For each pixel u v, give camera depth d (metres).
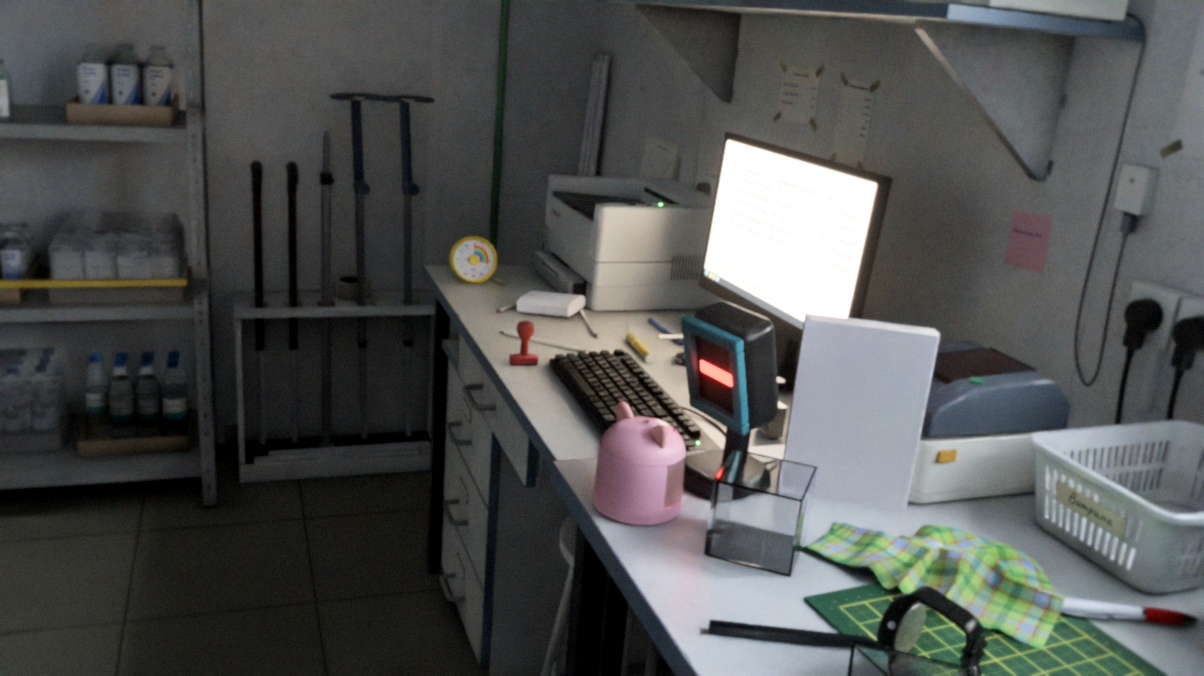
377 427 3.129
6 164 2.579
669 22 2.099
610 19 2.886
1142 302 1.142
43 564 2.309
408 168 2.752
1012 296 1.415
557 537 1.984
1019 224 1.396
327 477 2.856
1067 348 1.319
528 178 3.055
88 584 2.250
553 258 2.165
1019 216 1.395
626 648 1.646
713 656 0.766
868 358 0.990
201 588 2.277
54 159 2.613
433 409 2.289
